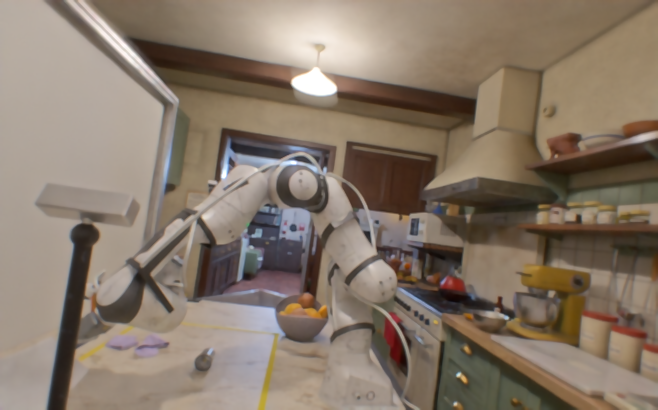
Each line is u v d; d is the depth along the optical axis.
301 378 1.068
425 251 3.491
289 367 1.137
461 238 3.035
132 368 0.982
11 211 0.941
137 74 1.466
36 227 1.038
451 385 1.843
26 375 0.773
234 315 1.645
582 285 1.677
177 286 0.765
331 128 3.732
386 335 2.701
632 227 1.337
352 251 0.912
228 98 3.637
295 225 9.748
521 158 2.234
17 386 0.765
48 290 1.128
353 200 3.708
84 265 0.374
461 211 3.296
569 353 1.395
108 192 0.377
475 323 1.818
